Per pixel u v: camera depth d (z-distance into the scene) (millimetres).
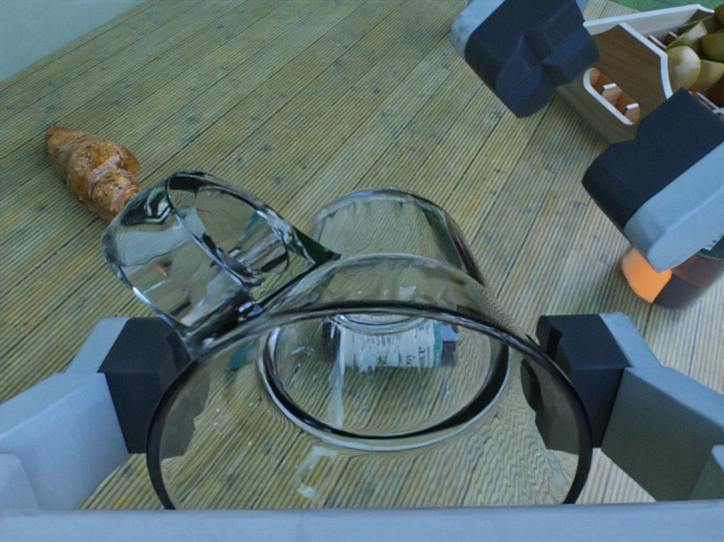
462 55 99
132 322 97
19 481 69
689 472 81
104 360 89
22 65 757
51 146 526
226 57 696
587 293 528
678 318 523
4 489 66
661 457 85
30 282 465
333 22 777
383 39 764
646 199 74
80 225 508
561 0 87
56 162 519
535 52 94
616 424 91
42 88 620
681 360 493
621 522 54
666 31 781
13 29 728
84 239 499
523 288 523
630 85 625
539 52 94
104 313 456
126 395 89
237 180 566
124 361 88
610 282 540
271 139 611
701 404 79
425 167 611
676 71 646
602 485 415
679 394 81
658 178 74
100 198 489
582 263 551
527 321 500
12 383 411
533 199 600
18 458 76
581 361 89
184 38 712
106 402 88
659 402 83
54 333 440
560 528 54
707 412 77
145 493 375
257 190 561
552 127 684
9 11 714
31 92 614
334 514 56
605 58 644
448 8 841
